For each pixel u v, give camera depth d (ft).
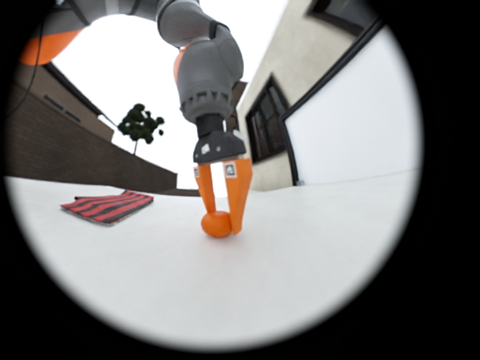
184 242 0.331
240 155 0.400
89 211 0.309
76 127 3.969
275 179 3.508
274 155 3.706
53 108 2.129
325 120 1.303
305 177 1.719
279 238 0.298
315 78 1.722
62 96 3.823
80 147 4.370
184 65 0.487
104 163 6.787
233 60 0.458
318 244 0.175
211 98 0.452
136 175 12.156
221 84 0.475
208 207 0.534
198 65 0.461
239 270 0.173
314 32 1.239
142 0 0.371
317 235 0.221
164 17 0.418
